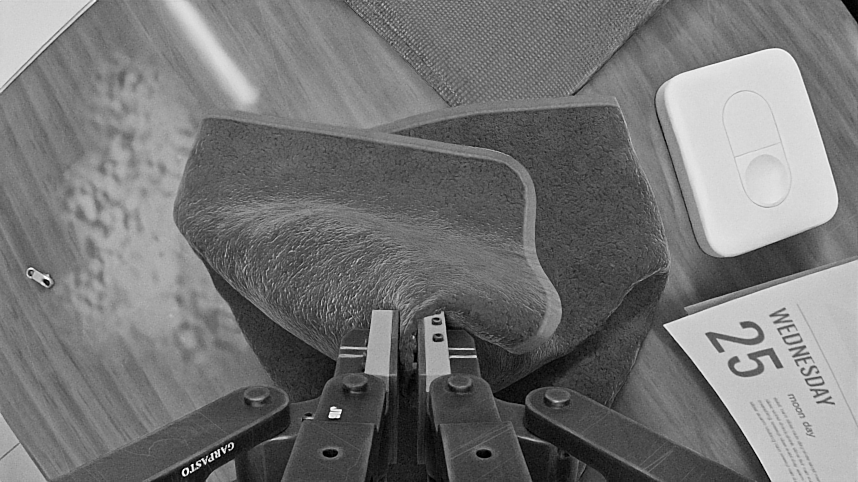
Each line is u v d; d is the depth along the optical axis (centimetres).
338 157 28.8
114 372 28.9
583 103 28.4
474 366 15.5
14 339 28.9
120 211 29.1
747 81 27.9
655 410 28.8
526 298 19.1
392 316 17.1
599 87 29.4
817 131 27.9
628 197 27.7
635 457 11.2
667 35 29.5
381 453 13.5
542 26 28.8
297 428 12.8
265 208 26.3
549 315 18.9
